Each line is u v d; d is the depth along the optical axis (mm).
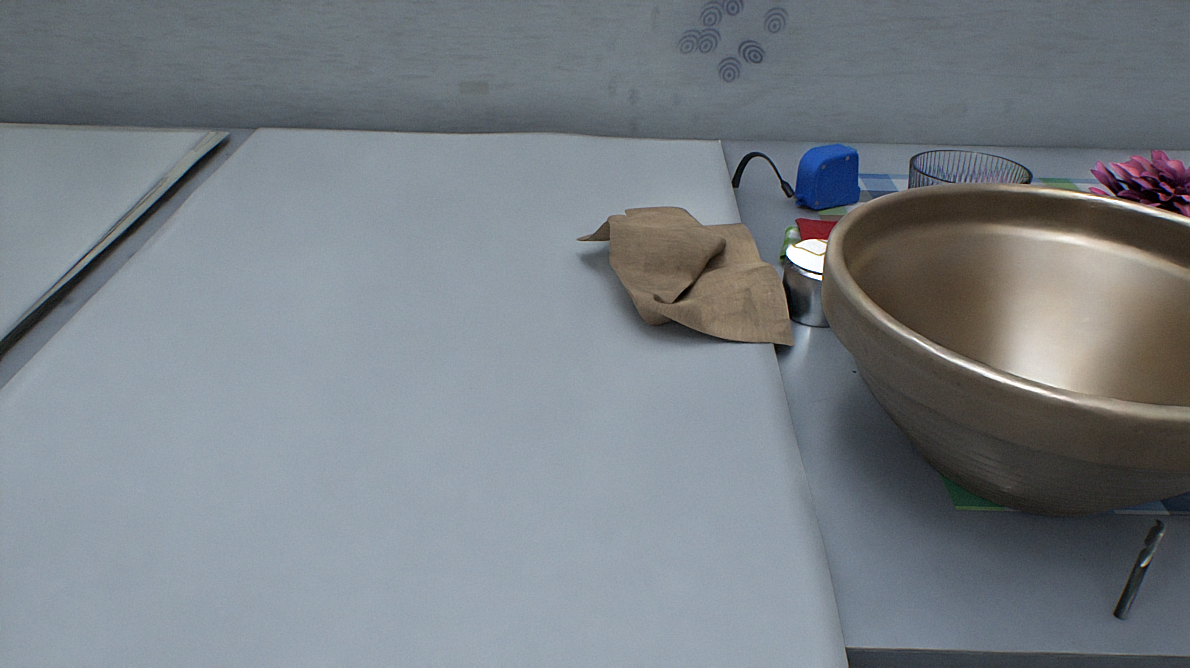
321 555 514
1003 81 1083
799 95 1094
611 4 1044
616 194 946
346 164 998
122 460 577
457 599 492
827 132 1117
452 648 470
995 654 482
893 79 1084
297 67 1085
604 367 677
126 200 906
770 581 506
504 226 872
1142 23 1048
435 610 486
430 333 711
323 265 798
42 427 604
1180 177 788
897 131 1115
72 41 1072
